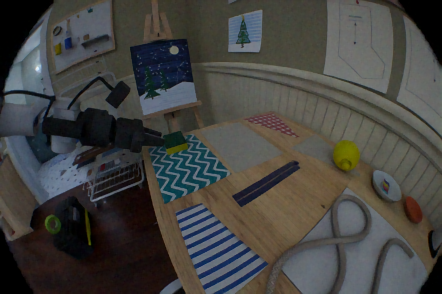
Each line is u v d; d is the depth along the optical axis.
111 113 0.246
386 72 0.185
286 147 0.385
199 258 0.174
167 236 0.199
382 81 0.206
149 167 0.329
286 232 0.201
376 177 0.264
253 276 0.152
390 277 0.084
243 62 0.666
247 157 0.351
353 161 0.259
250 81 0.687
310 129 0.478
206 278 0.152
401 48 0.104
